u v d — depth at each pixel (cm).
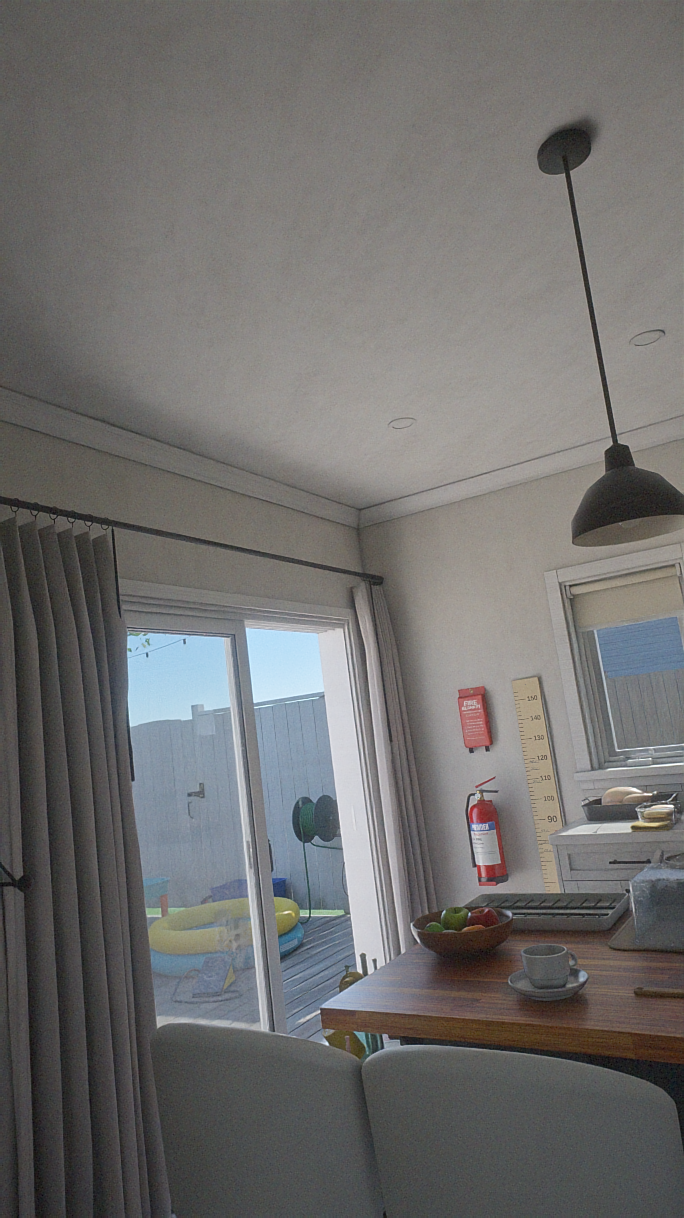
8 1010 222.1
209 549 356.2
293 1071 134.8
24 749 244.1
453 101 172.6
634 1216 109.6
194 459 351.2
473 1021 141.3
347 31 152.7
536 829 406.8
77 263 210.6
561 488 414.6
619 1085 111.7
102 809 258.1
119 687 275.3
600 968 160.1
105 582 284.0
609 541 188.3
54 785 247.6
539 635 414.8
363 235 213.4
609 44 163.8
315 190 194.0
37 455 285.8
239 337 257.3
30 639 249.3
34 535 263.6
